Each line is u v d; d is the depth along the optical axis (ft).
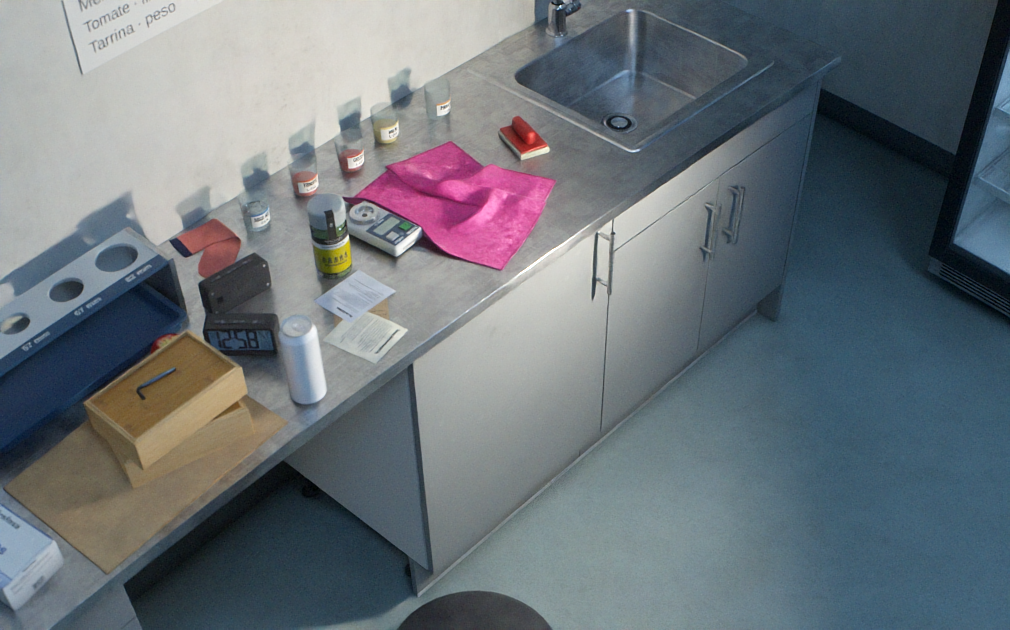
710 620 10.229
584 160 8.765
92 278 7.388
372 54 8.700
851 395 11.623
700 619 10.234
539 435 9.853
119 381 6.956
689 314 10.622
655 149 8.852
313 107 8.589
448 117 9.055
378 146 8.852
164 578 10.412
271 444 7.261
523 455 9.843
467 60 9.500
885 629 10.198
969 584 10.455
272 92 8.214
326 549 10.584
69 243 7.669
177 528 6.933
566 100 10.043
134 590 10.205
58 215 7.471
